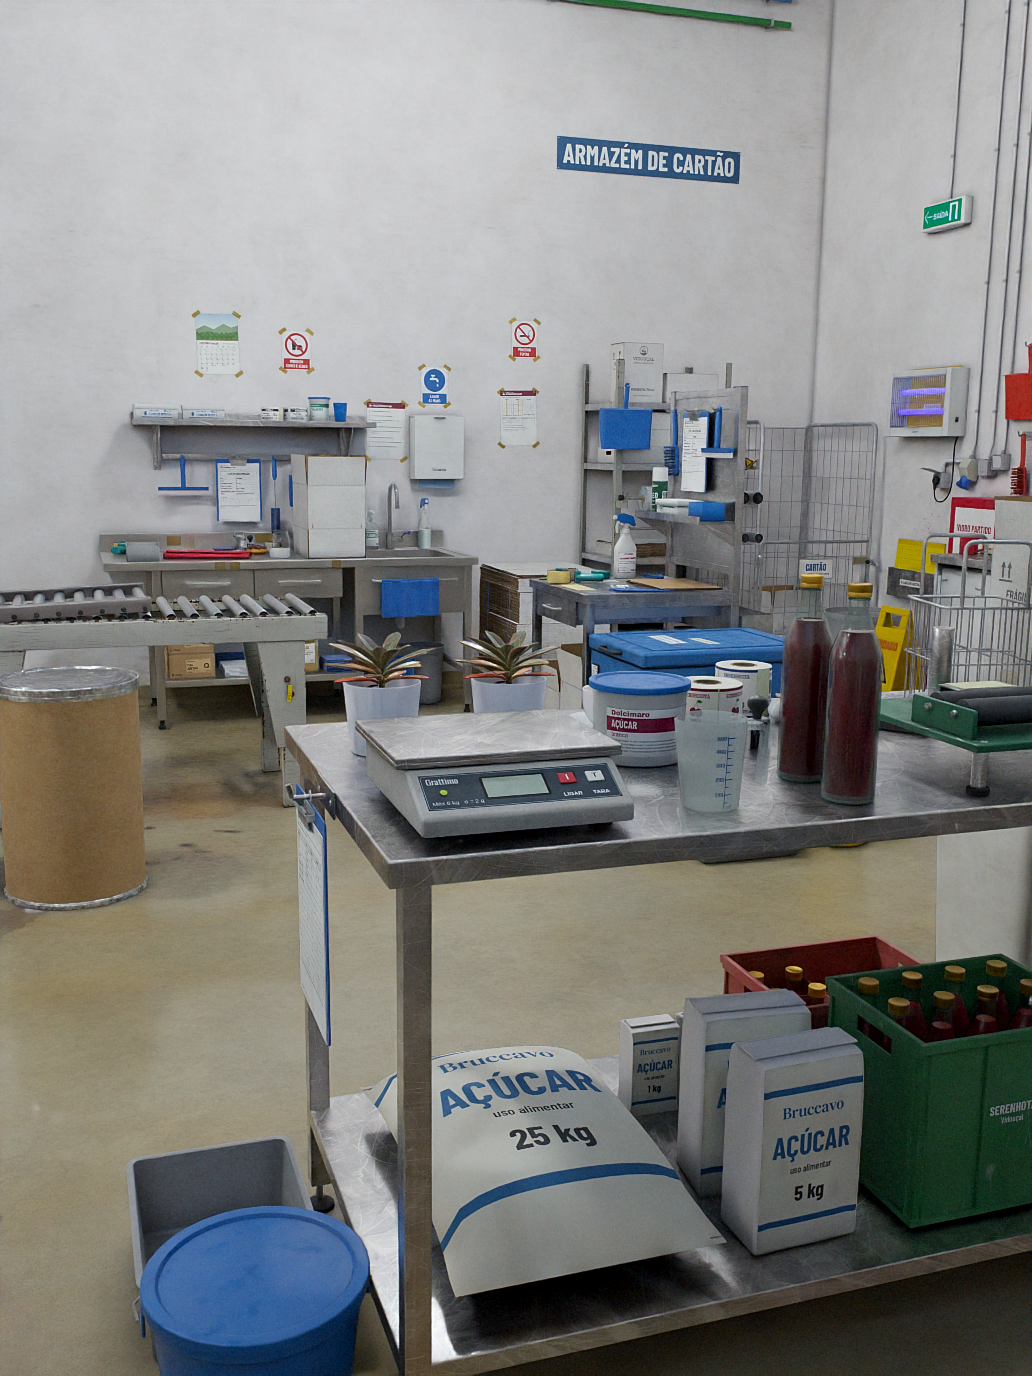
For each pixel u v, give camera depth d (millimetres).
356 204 6731
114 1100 2722
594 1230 1811
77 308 6399
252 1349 1579
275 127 6539
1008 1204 2004
